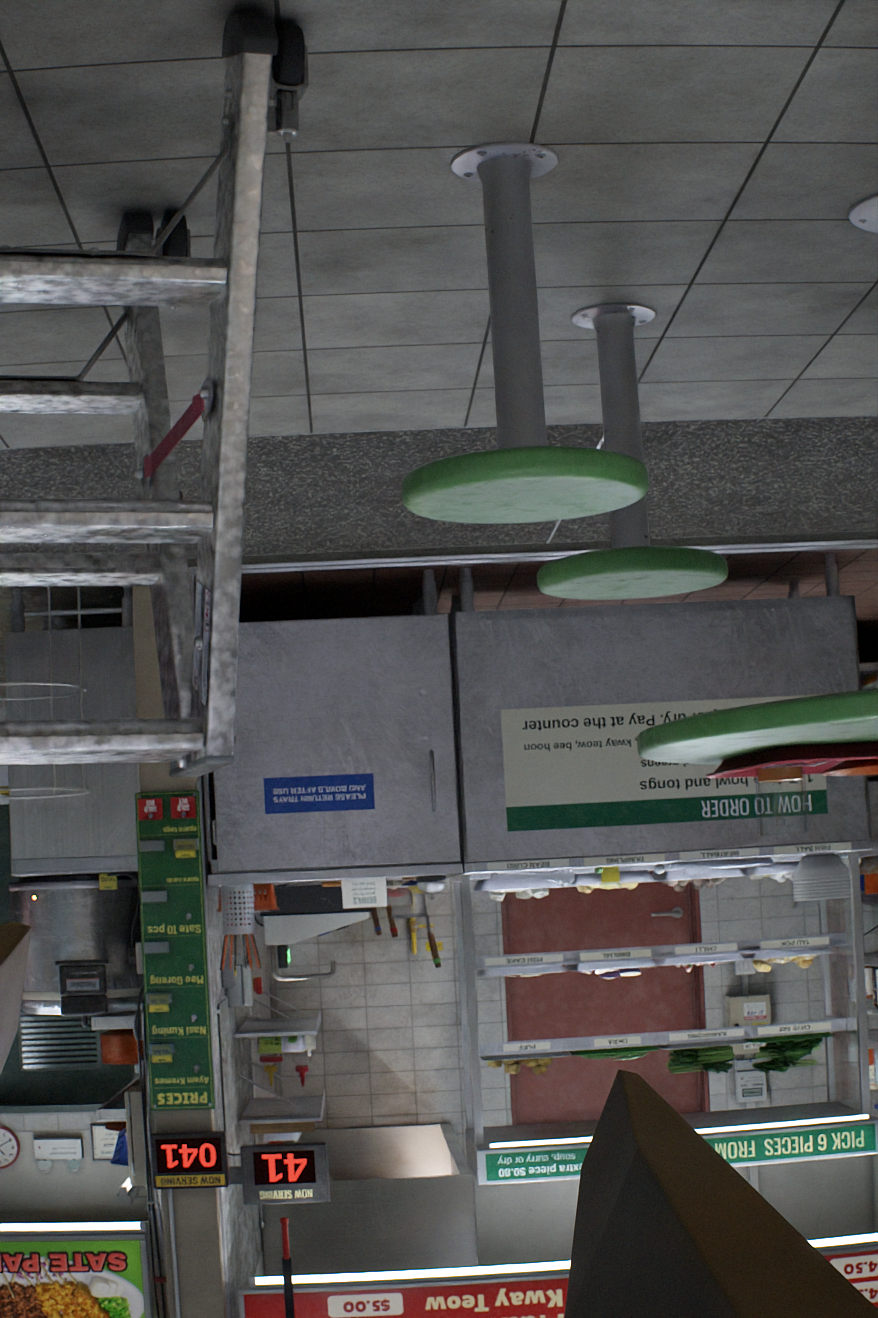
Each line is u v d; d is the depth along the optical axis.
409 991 8.783
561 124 2.353
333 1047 8.737
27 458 3.957
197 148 2.368
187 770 2.191
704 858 5.447
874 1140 5.406
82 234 2.651
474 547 5.256
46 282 1.955
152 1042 5.098
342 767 5.447
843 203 2.667
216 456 2.046
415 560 5.385
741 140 2.422
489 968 5.677
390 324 3.175
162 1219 5.050
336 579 5.660
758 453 4.260
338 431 3.887
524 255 2.428
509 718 5.482
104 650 5.472
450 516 2.489
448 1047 8.757
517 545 5.258
